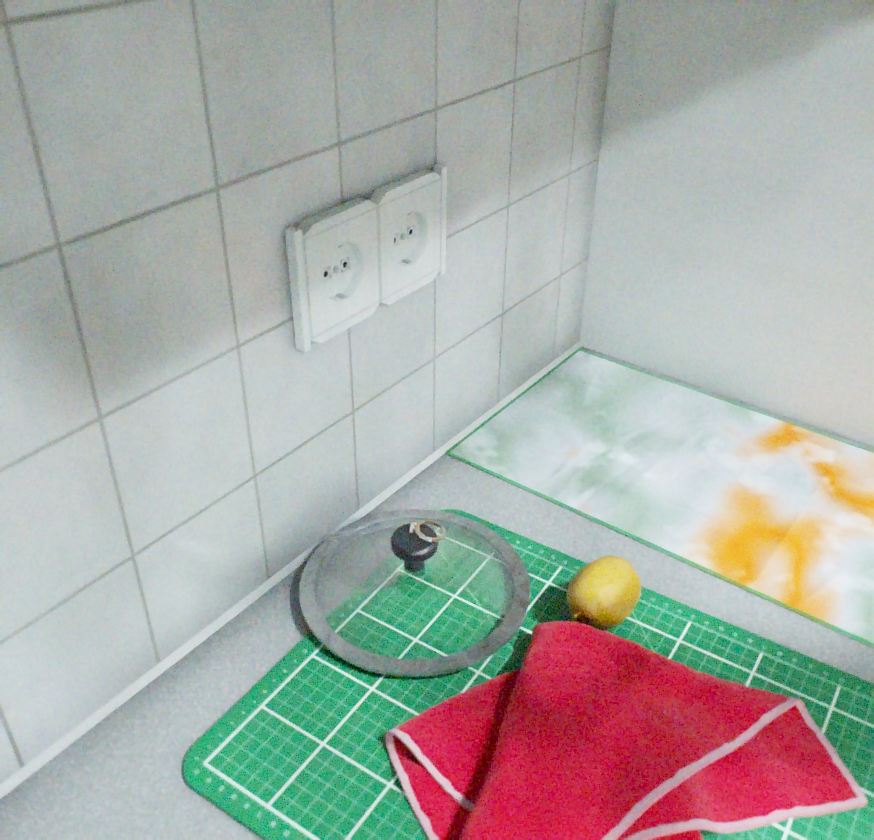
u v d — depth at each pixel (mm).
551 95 750
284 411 617
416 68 603
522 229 788
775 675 596
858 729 561
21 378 448
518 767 510
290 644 624
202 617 623
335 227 580
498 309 803
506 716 539
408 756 542
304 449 649
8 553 477
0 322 428
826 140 726
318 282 585
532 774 509
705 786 523
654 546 704
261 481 623
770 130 749
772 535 714
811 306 793
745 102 752
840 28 685
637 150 830
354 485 717
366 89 572
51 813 520
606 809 500
